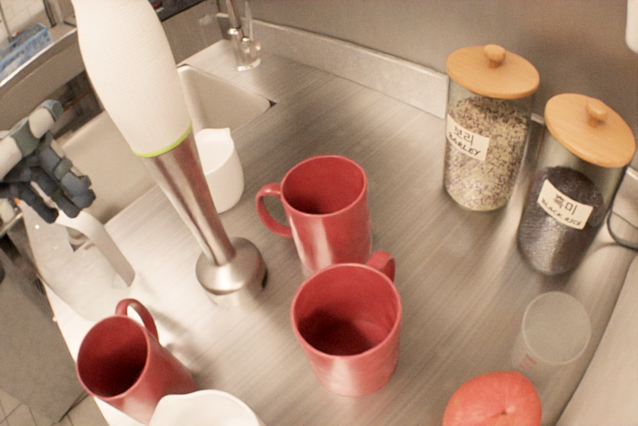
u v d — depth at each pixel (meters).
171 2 1.699
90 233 0.334
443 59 0.518
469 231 0.440
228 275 0.408
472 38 0.458
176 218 0.526
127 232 0.525
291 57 0.757
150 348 0.296
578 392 0.273
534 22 0.371
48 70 1.425
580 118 0.291
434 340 0.366
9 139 0.171
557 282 0.376
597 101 0.272
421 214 0.467
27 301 0.967
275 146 0.590
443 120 0.574
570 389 0.298
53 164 0.206
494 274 0.399
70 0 1.776
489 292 0.387
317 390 0.353
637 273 0.291
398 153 0.540
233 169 0.483
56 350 1.099
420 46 0.534
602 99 0.358
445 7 0.455
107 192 0.862
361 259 0.423
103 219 0.860
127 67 0.227
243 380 0.369
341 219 0.365
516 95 0.327
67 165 0.211
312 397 0.349
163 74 0.249
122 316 0.319
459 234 0.440
